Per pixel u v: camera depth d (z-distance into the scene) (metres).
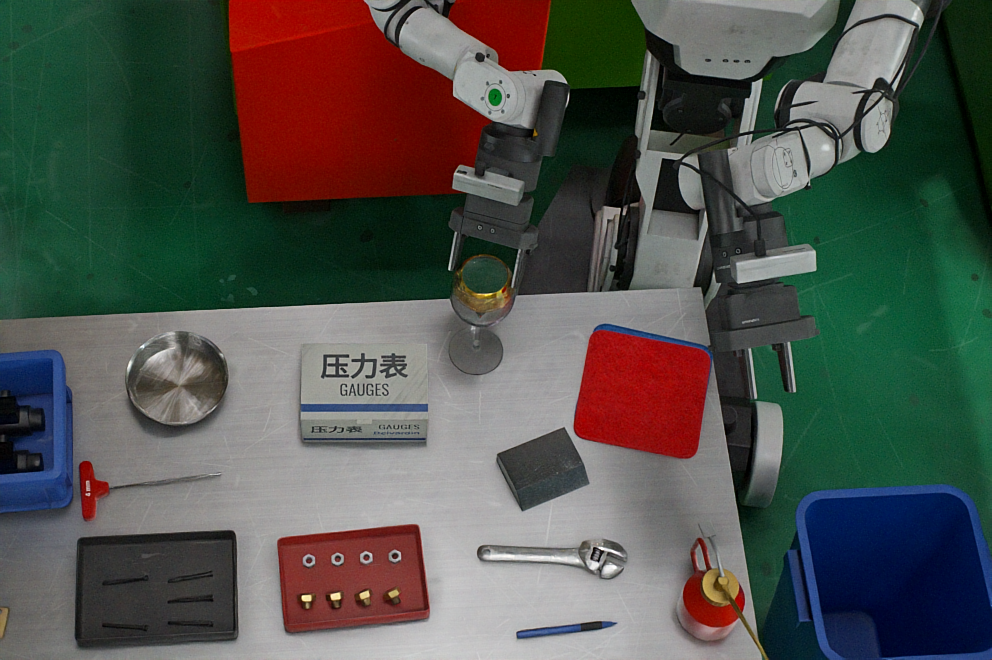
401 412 2.460
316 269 3.606
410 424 2.470
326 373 2.489
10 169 3.719
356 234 3.646
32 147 3.745
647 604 2.412
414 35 2.393
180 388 2.552
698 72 2.478
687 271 2.852
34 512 2.472
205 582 2.420
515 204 2.254
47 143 3.751
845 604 3.234
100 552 2.440
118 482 2.494
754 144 2.007
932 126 3.782
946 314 3.563
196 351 2.581
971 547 2.816
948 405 3.466
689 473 2.505
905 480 3.389
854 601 3.224
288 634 2.389
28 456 2.460
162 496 2.484
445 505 2.480
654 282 2.875
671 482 2.498
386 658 2.374
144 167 3.723
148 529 2.461
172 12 3.918
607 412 2.545
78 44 3.875
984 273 3.609
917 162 3.737
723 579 2.293
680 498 2.487
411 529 2.446
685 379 2.571
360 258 3.619
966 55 3.721
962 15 3.717
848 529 2.943
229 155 3.738
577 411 2.545
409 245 3.634
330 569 2.430
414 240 3.640
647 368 2.579
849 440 3.429
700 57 2.440
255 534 2.458
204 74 3.838
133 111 3.791
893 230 3.657
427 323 2.618
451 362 2.587
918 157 3.743
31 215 3.665
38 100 3.803
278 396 2.560
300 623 2.393
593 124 3.780
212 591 2.414
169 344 2.577
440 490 2.491
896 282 3.598
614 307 2.632
